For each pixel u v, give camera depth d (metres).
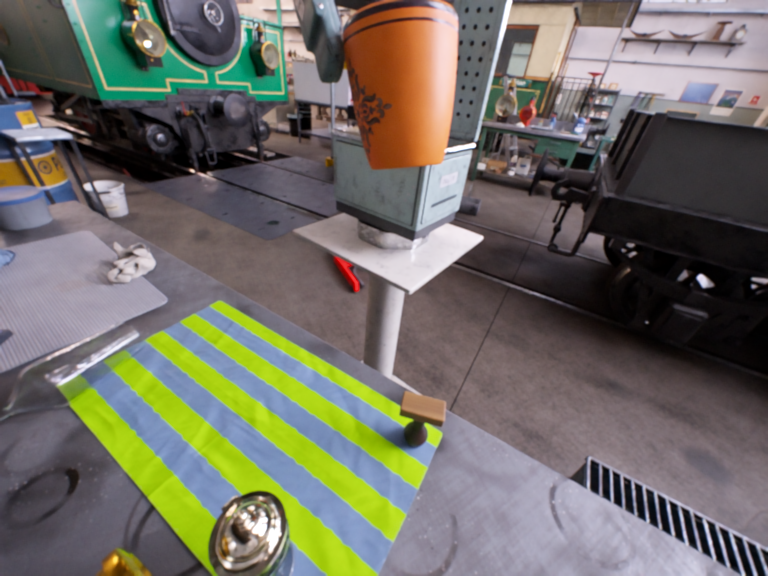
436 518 0.310
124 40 2.970
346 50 0.187
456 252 0.742
